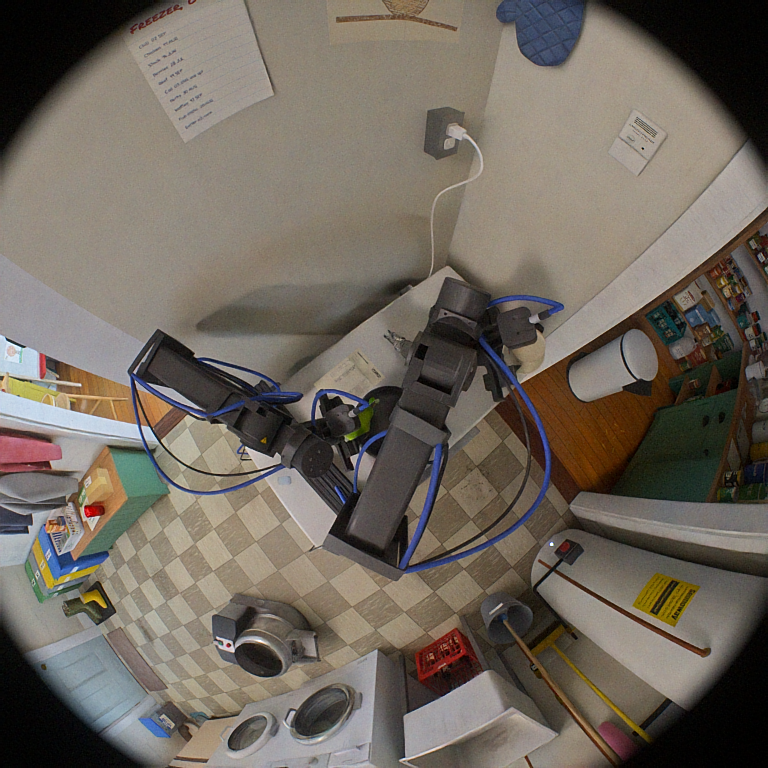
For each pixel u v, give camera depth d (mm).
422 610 1343
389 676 1060
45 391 1317
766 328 646
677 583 441
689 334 1453
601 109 233
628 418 1575
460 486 1528
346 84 262
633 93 152
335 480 726
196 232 343
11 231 88
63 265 192
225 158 272
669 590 448
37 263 152
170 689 1040
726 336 1045
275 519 1501
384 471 277
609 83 172
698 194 189
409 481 274
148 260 312
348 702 796
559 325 784
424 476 769
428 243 875
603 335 1737
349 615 1344
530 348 419
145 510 1420
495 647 1236
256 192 360
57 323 234
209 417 368
